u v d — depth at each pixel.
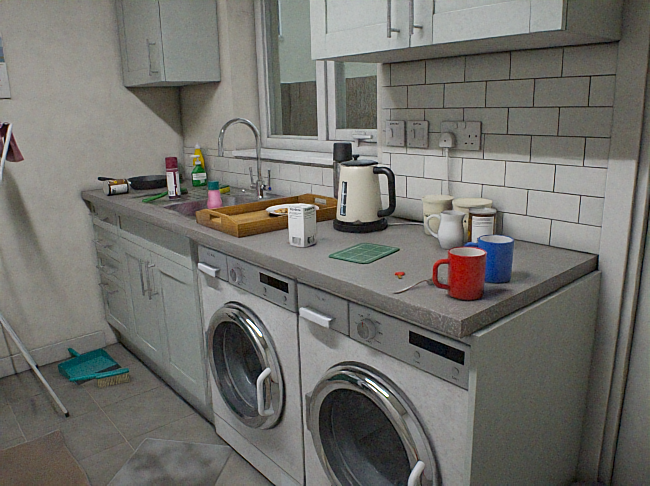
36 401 2.442
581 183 1.367
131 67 2.735
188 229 1.831
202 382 2.087
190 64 2.542
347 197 1.689
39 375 2.201
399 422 1.206
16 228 2.613
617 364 1.388
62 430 2.211
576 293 1.277
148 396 2.471
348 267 1.333
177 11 2.453
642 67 1.198
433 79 1.666
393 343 1.233
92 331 2.957
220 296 1.884
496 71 1.494
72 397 2.473
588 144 1.335
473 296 1.082
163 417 2.297
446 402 1.143
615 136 1.274
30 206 2.639
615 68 1.250
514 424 1.180
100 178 2.651
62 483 1.873
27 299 2.703
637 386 1.383
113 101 2.816
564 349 1.289
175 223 1.912
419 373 1.191
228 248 1.633
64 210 2.750
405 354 1.209
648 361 1.351
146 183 2.737
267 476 1.870
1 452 2.046
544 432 1.301
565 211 1.415
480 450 1.096
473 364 1.030
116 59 2.787
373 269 1.311
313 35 1.599
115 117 2.838
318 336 1.466
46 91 2.594
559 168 1.406
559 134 1.388
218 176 2.846
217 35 2.607
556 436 1.359
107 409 2.367
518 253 1.409
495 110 1.520
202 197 2.483
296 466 1.694
